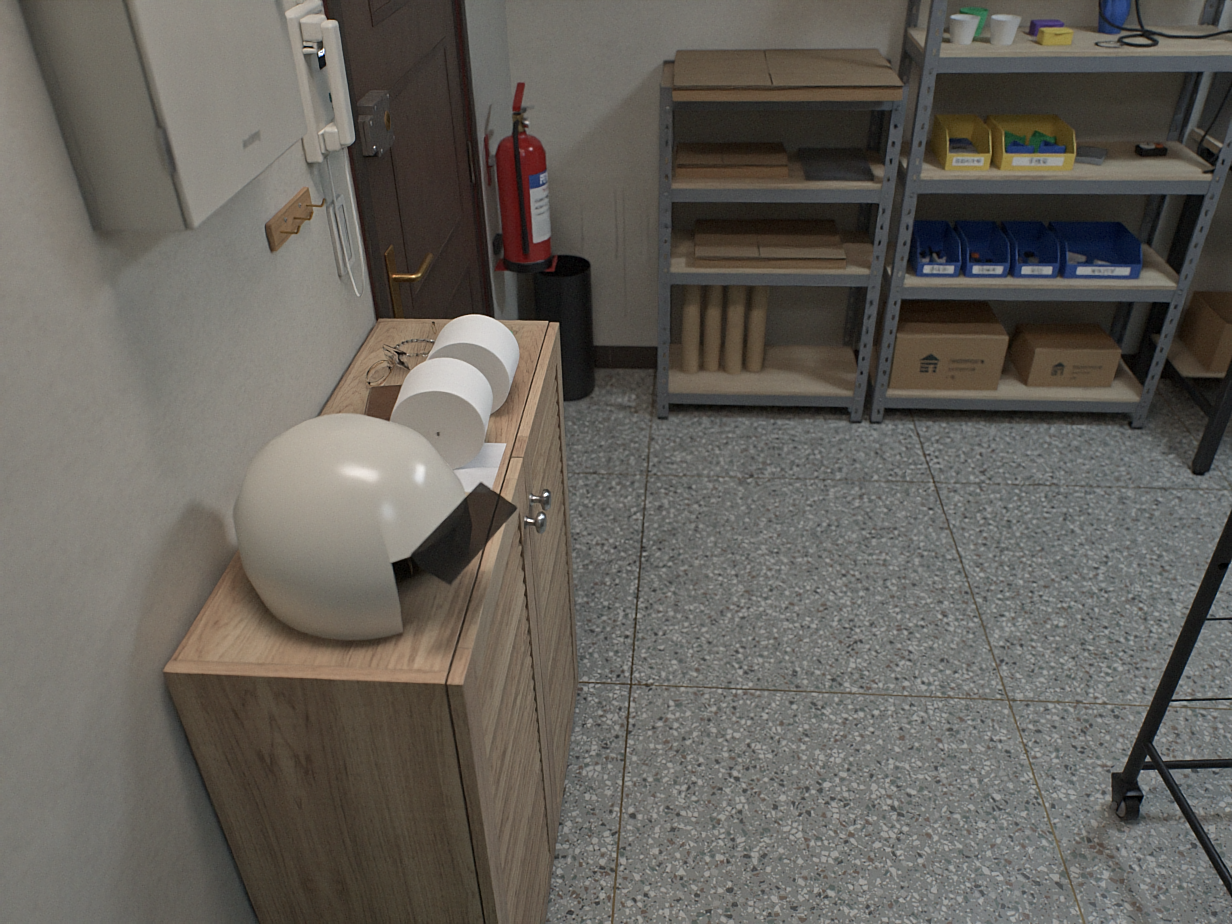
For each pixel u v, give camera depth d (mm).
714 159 3017
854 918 1898
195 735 1159
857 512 2966
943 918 1894
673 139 3230
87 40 868
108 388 1002
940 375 3293
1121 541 2826
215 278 1223
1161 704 1904
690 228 3409
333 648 1125
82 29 863
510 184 2797
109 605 1013
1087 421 3363
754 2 2994
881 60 2886
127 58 874
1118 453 3198
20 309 867
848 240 3278
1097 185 2874
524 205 2826
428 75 2185
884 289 3480
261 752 1167
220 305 1238
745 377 3421
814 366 3476
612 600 2664
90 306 968
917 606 2619
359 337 1767
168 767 1139
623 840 2051
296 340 1482
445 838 1235
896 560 2777
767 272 3101
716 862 2004
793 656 2477
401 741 1137
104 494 1000
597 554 2827
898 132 2830
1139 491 3024
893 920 1893
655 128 3227
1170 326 3098
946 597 2646
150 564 1090
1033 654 2465
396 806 1206
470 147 2575
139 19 856
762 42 3056
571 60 3128
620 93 3174
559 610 1957
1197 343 3259
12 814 873
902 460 3191
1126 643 2490
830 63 2867
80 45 870
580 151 3288
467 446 1396
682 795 2140
